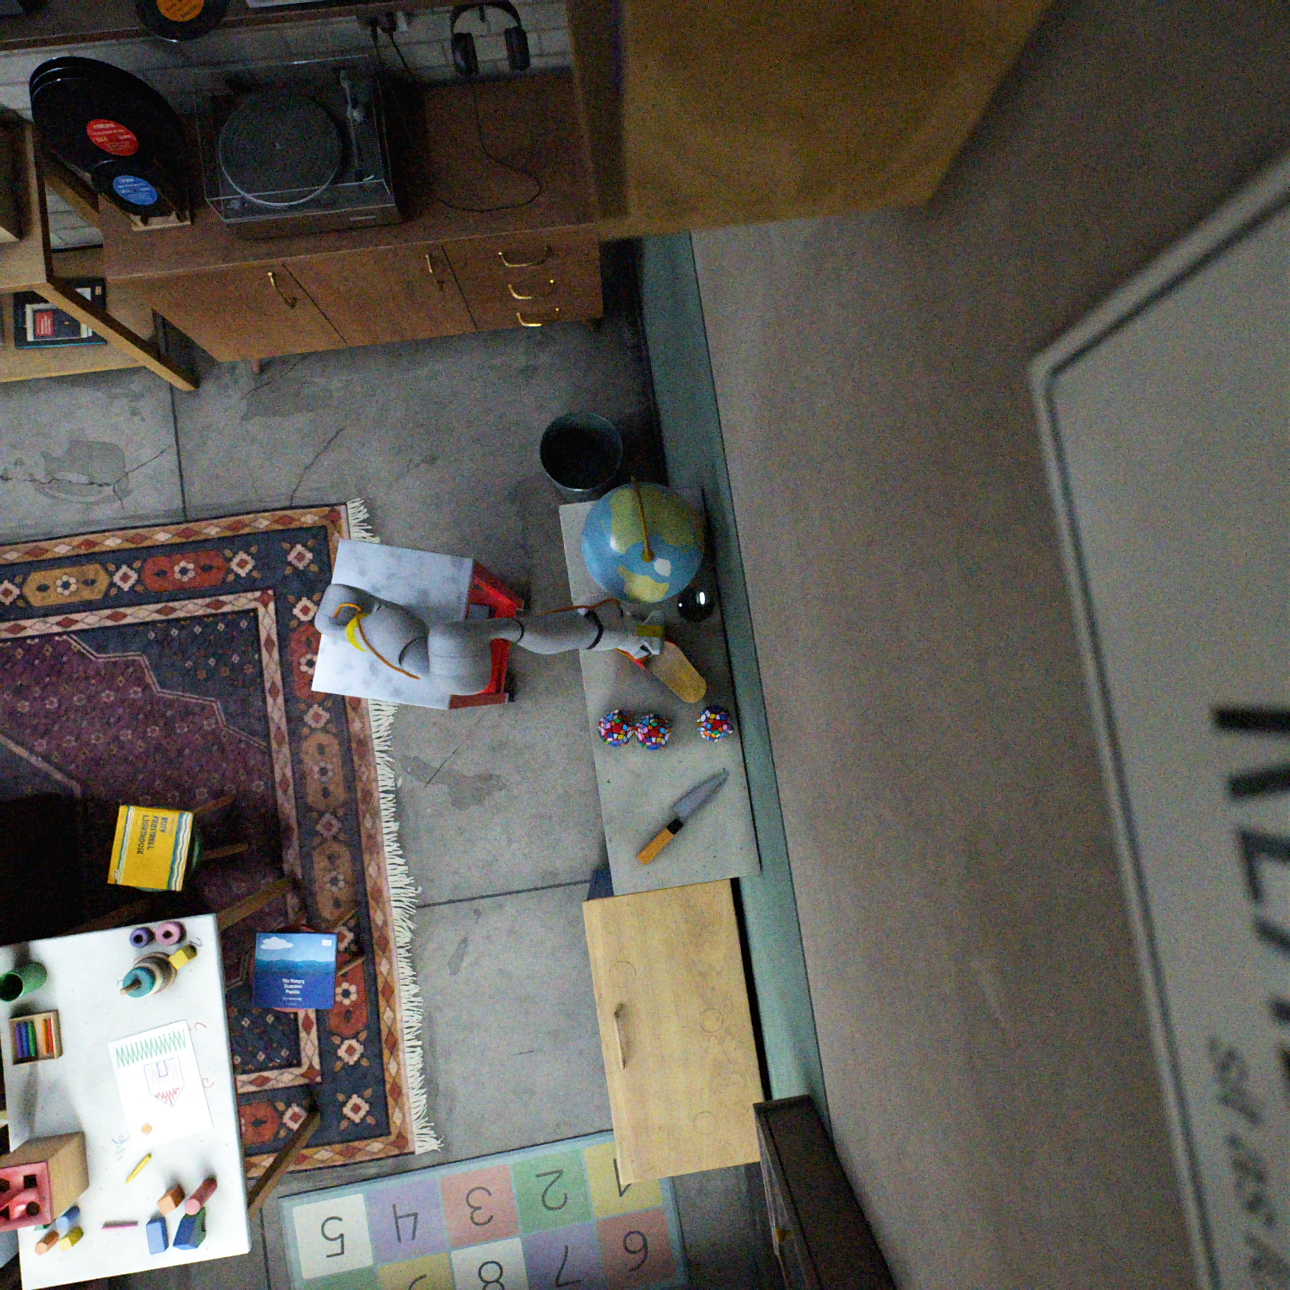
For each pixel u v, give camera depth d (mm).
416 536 2598
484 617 2267
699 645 1681
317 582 2571
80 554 2551
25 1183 1794
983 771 522
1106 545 349
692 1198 2474
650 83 353
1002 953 533
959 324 466
